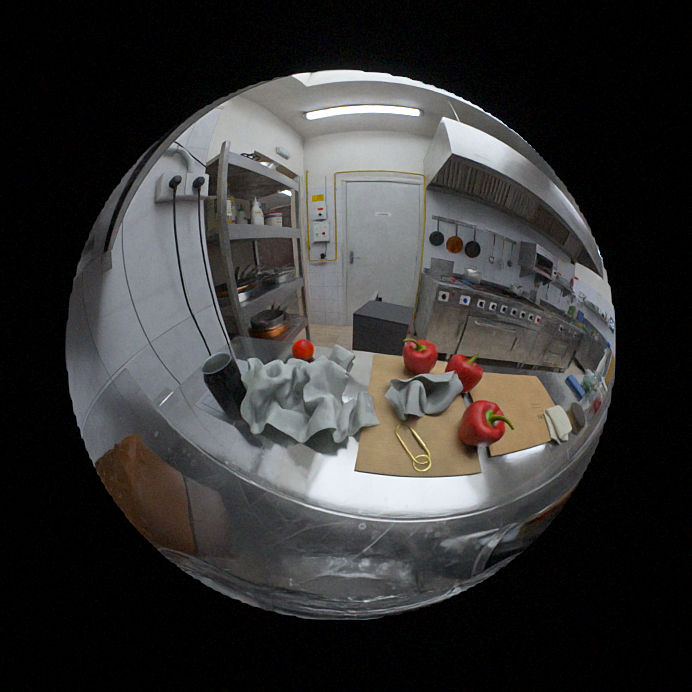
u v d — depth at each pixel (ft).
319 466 0.691
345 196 5.307
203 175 0.745
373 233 5.988
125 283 0.534
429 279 5.196
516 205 2.861
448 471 0.590
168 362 1.089
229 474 0.309
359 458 0.714
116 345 0.527
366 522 0.238
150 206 0.461
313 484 0.612
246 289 2.330
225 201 1.343
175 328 1.148
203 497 0.229
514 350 4.553
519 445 0.560
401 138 3.192
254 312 2.484
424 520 0.221
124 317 0.589
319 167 4.694
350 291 7.574
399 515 0.465
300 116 2.115
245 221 2.430
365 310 4.314
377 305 4.660
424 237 5.434
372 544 0.190
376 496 0.557
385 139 3.398
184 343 1.271
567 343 3.215
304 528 0.224
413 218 5.251
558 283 3.598
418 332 6.475
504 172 1.274
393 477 0.628
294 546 0.182
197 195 0.832
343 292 7.622
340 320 8.474
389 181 4.584
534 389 0.888
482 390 1.008
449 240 5.129
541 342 3.914
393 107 1.405
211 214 2.028
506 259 4.723
